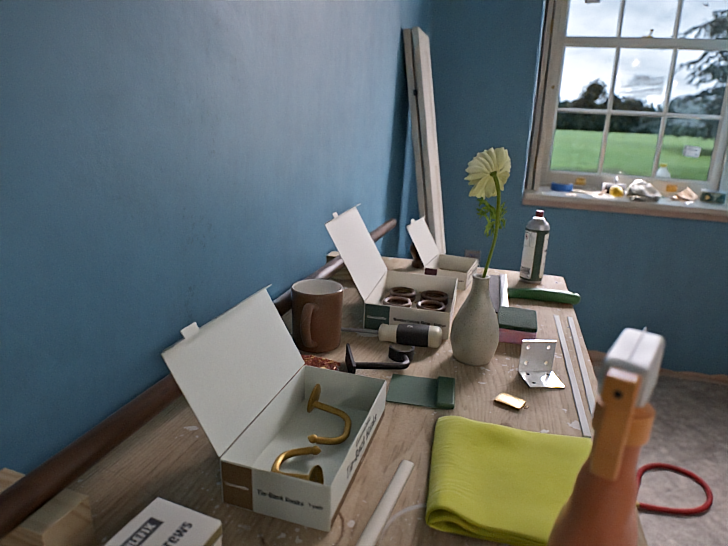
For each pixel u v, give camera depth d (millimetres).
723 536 1413
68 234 514
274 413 541
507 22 2209
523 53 2223
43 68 461
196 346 465
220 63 740
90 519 384
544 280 1176
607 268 2354
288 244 1061
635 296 2349
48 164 480
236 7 761
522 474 495
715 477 1672
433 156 2002
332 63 1180
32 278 478
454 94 2356
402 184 2124
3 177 437
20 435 483
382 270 999
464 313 725
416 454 530
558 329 876
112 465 491
